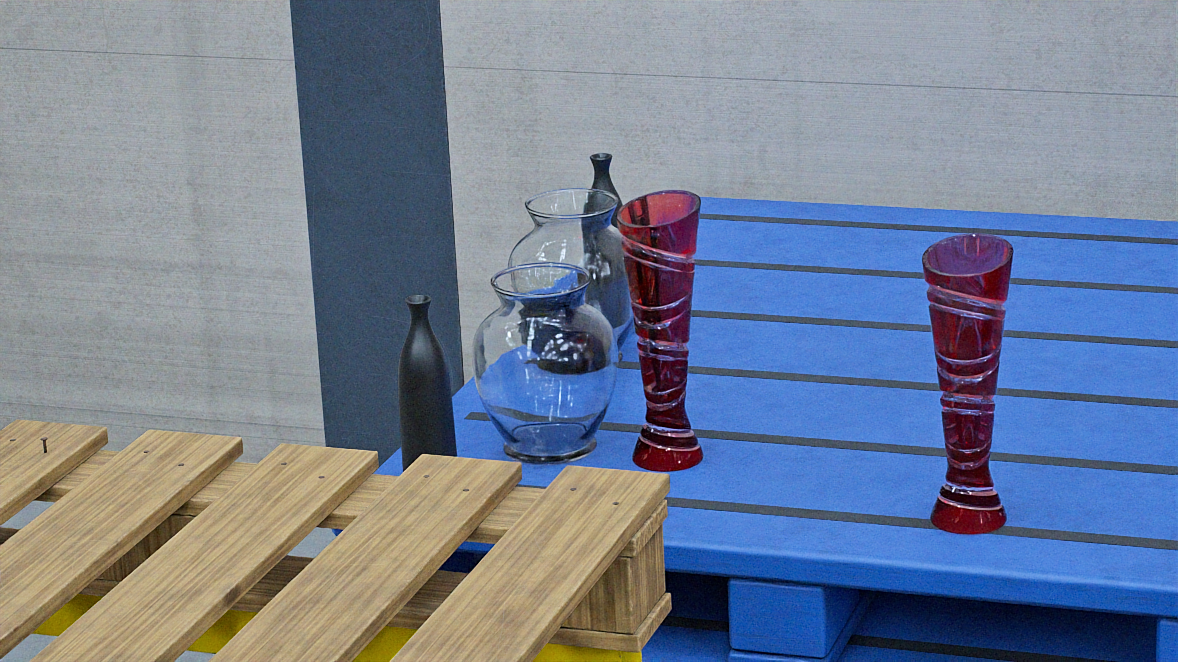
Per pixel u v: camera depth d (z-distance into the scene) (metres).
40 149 4.709
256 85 4.548
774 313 3.813
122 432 4.833
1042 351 3.636
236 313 4.691
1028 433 3.386
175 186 4.652
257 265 4.650
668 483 2.851
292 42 4.504
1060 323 3.728
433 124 4.469
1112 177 4.160
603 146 4.395
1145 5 4.067
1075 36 4.112
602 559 2.678
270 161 4.583
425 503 2.812
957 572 3.056
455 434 3.271
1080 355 3.617
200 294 4.701
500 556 2.687
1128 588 3.002
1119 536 3.103
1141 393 3.488
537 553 2.689
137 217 4.692
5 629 2.589
